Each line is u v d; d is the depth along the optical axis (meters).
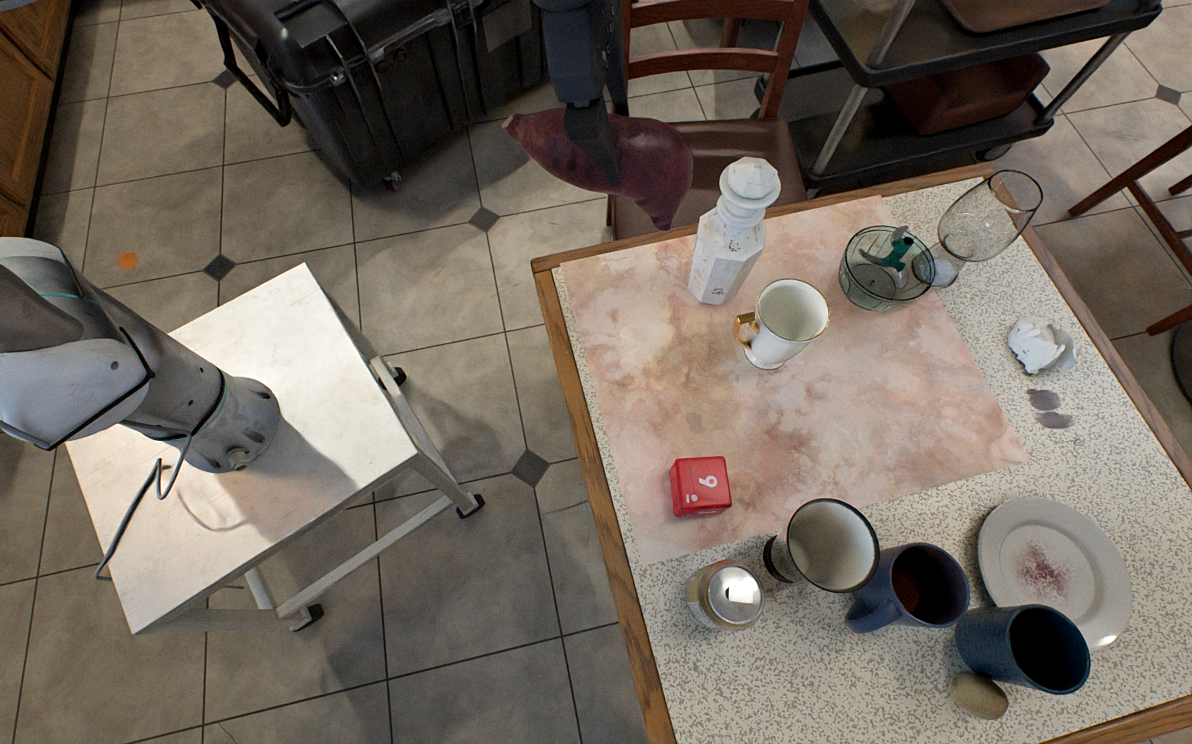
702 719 0.626
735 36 1.983
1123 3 1.441
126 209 1.821
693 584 0.615
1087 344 0.804
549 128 0.472
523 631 1.338
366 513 1.445
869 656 0.650
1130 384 0.780
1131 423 0.758
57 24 1.941
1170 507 0.715
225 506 0.887
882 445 0.746
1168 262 1.738
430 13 1.436
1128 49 2.103
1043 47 1.390
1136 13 1.422
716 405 0.768
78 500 1.459
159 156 1.907
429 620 1.347
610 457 0.741
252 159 1.902
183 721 1.267
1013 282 0.844
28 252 0.593
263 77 1.713
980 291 0.838
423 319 1.664
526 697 1.285
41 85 1.814
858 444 0.747
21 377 0.506
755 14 1.188
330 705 1.279
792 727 0.623
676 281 0.845
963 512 0.713
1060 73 2.055
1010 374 0.786
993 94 1.672
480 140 1.933
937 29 1.404
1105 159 1.897
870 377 0.784
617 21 0.425
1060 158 1.899
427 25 1.432
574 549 1.410
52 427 0.560
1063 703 0.631
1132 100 2.002
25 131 1.719
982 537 0.683
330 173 1.878
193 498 0.891
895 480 0.728
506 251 1.756
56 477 1.482
